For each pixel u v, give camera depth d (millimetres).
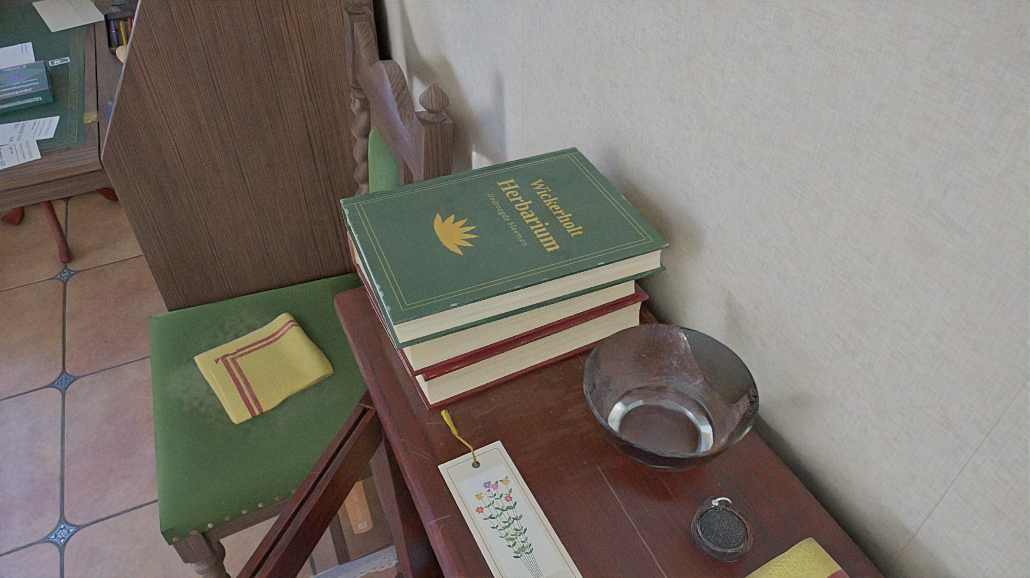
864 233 380
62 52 1386
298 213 1284
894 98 339
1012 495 341
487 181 555
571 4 595
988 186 308
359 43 999
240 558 1382
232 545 1403
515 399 508
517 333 506
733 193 471
